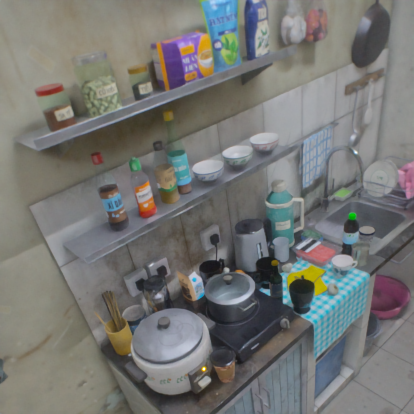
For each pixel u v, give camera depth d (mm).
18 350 1302
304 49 1596
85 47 1057
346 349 2104
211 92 1384
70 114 977
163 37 1188
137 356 1230
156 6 1136
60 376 1463
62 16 993
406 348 2297
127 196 1323
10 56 956
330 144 1973
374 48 1782
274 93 1587
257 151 1524
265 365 1349
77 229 1252
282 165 1792
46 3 960
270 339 1432
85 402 1603
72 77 1067
